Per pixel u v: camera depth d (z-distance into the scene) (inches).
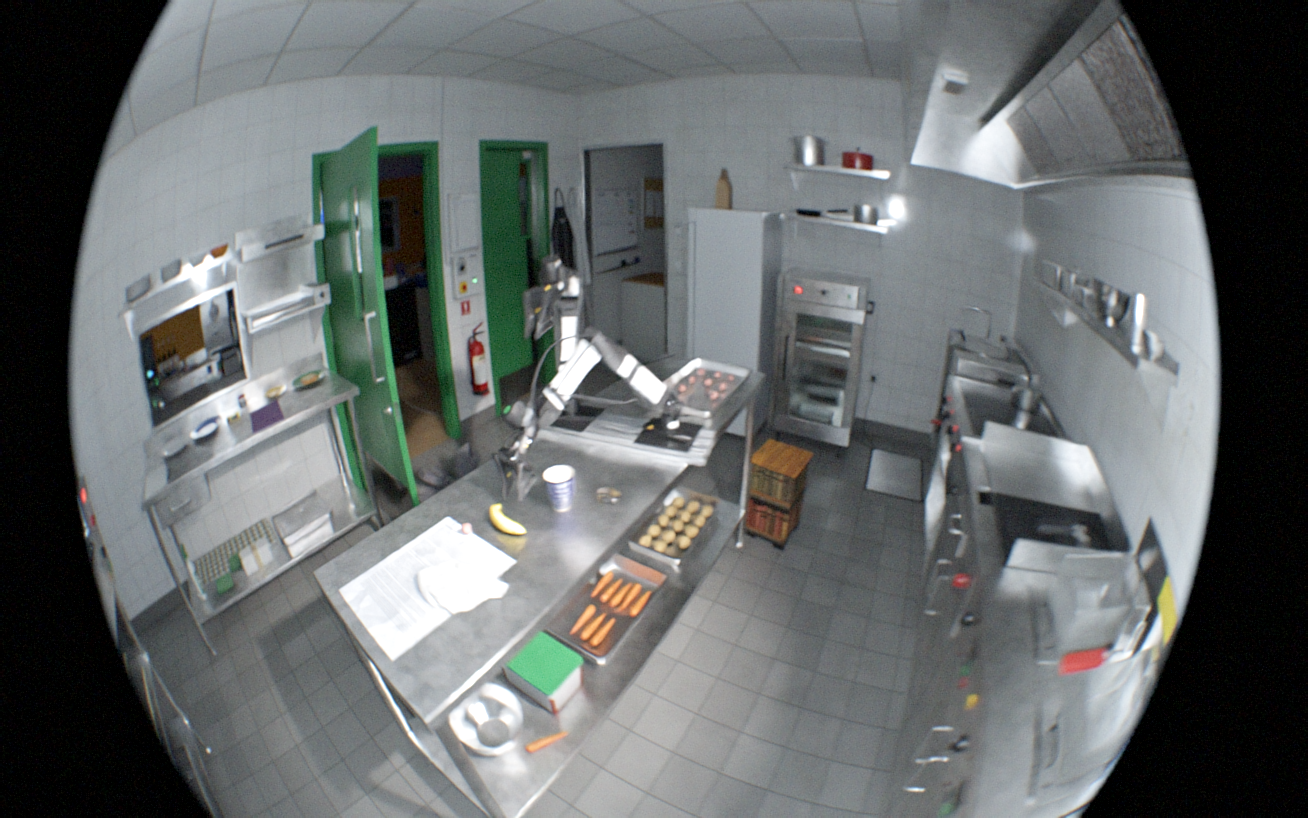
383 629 32.85
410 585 38.51
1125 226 31.41
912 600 77.44
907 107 66.88
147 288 40.47
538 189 163.32
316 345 95.92
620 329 222.51
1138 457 27.23
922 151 108.07
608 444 64.01
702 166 151.15
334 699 53.82
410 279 210.15
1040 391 68.43
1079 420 52.75
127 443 38.67
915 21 27.11
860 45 86.24
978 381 85.49
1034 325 86.57
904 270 124.25
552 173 164.58
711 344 140.79
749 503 100.53
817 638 73.80
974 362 85.32
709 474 127.09
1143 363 21.50
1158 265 21.10
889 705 56.89
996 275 106.49
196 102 42.52
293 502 86.23
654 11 83.58
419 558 42.19
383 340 79.10
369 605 35.04
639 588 75.75
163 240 46.41
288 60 58.16
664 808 47.06
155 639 33.29
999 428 57.95
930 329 123.90
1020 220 96.60
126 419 38.63
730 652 73.39
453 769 42.56
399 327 203.68
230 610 60.23
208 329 107.36
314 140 82.57
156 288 42.33
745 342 134.63
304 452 95.16
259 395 79.90
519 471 49.01
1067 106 34.97
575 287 65.97
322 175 86.48
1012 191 95.71
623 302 213.94
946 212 111.40
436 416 159.85
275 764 34.44
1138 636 13.06
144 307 43.50
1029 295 91.67
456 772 42.25
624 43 106.34
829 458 131.71
